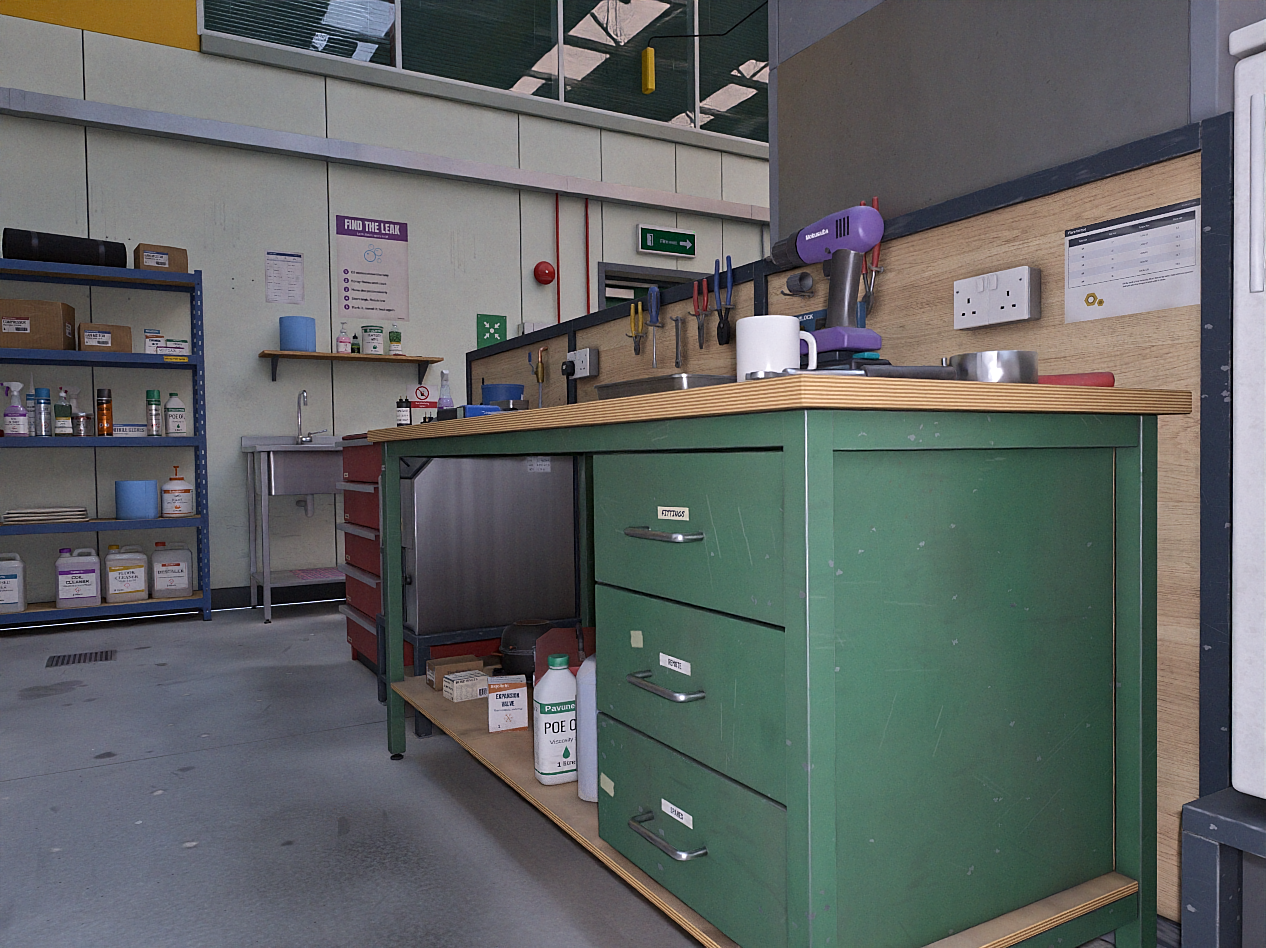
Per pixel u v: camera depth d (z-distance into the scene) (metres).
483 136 5.669
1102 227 1.397
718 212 6.447
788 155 2.057
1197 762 1.295
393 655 2.435
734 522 1.062
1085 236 1.422
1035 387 1.075
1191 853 1.003
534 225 5.851
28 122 4.488
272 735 2.685
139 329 4.743
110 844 1.933
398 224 5.405
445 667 2.349
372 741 2.614
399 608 2.441
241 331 4.989
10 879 1.777
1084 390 1.122
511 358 3.493
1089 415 1.185
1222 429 1.244
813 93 1.979
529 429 1.532
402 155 5.316
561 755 1.657
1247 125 0.960
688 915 1.181
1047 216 1.480
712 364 2.320
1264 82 0.945
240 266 4.981
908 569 1.073
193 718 2.874
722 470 1.080
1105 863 1.277
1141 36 1.349
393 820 2.040
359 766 2.402
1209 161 1.250
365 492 3.328
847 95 1.888
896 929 1.073
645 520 1.241
